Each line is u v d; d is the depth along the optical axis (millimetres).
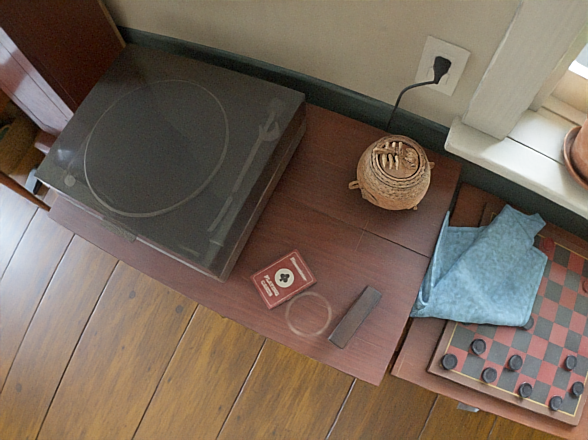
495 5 434
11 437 1304
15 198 1664
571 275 709
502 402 656
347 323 636
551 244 725
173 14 749
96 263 1539
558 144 642
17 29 568
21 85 794
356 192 738
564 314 685
